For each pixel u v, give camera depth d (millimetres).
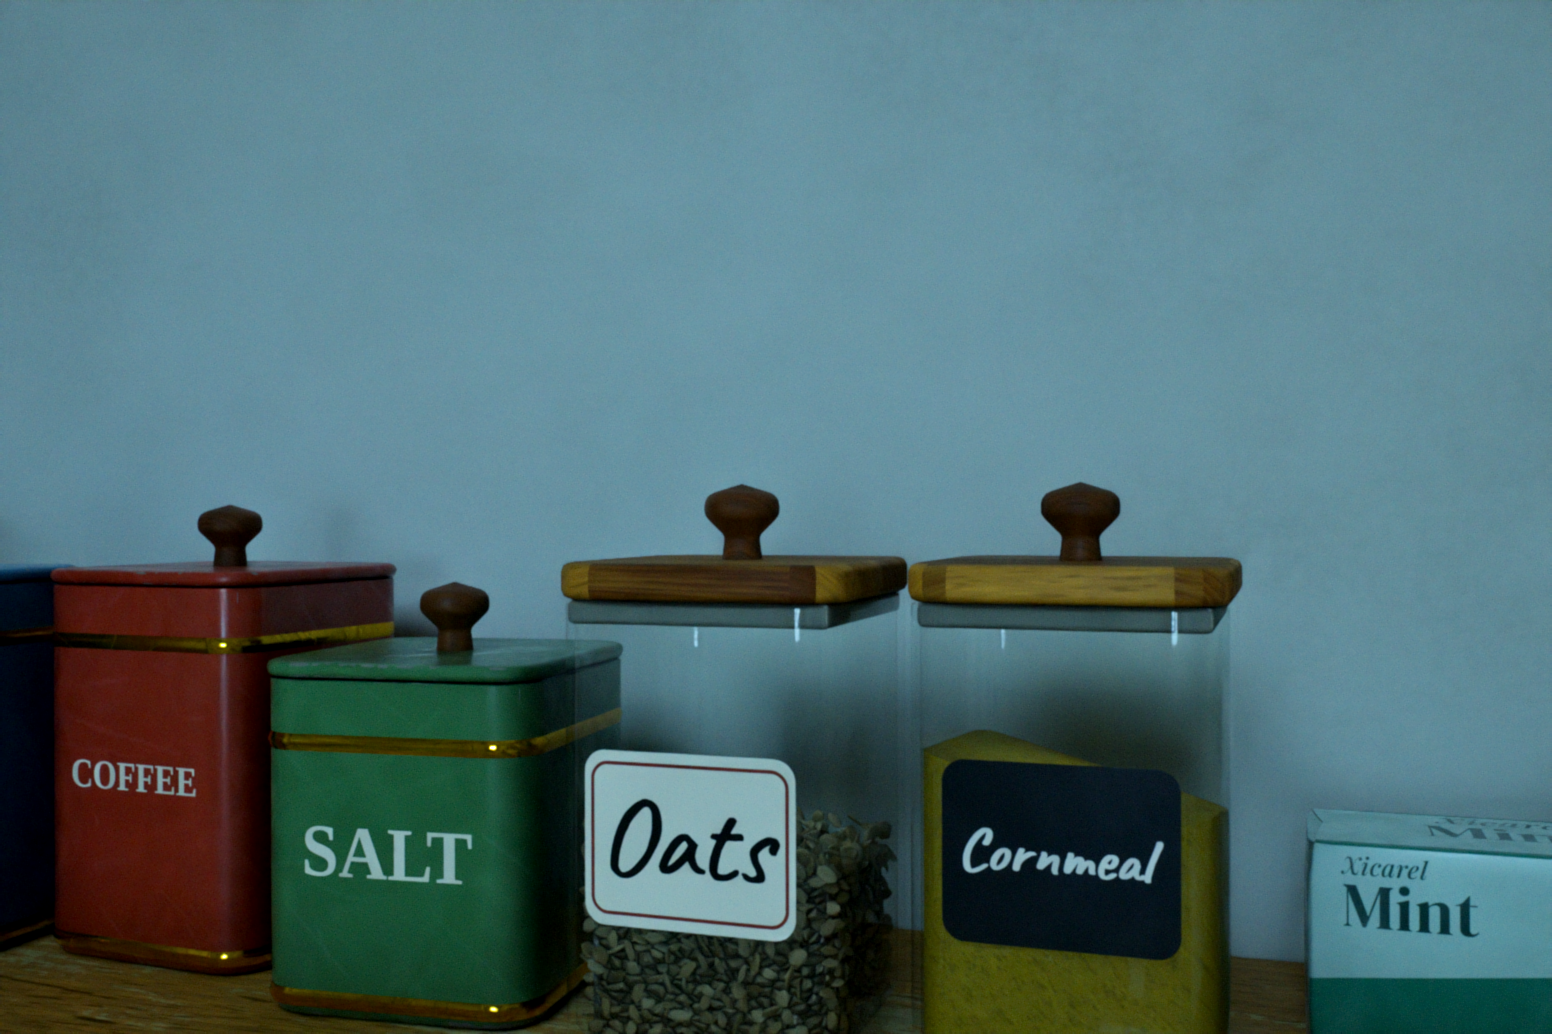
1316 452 580
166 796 569
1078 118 607
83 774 585
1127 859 433
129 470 751
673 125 661
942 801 451
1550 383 555
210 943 561
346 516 713
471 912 501
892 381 631
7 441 774
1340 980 471
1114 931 434
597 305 672
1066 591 438
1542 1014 452
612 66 670
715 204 655
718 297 655
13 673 602
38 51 767
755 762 452
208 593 560
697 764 458
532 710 505
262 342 727
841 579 451
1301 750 582
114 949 578
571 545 677
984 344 619
